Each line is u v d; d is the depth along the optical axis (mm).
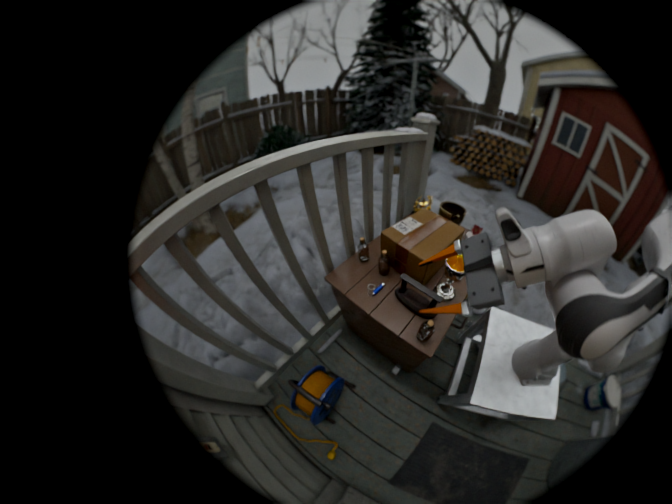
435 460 489
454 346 943
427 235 591
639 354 413
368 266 642
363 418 631
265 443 335
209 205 195
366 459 479
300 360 784
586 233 152
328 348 863
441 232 614
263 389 547
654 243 90
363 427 598
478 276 261
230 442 196
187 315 221
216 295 290
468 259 284
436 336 480
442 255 340
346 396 698
